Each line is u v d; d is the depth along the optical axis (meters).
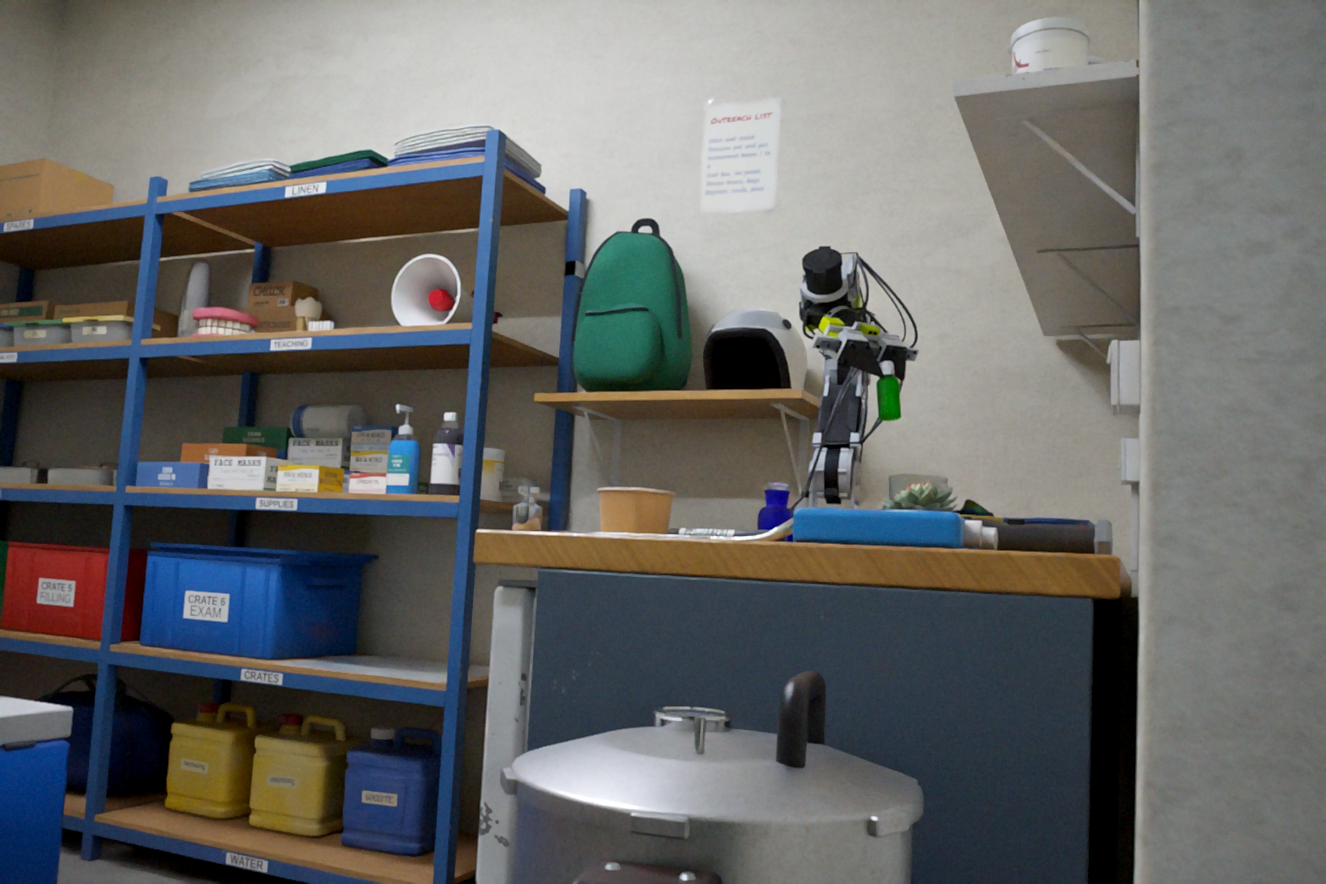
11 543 3.161
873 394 2.610
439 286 2.791
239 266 3.480
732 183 2.822
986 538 1.086
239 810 2.906
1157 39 0.298
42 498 3.050
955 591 0.914
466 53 3.217
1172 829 0.274
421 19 3.302
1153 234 0.293
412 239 3.214
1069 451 2.418
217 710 3.030
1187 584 0.279
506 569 2.955
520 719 1.093
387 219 3.062
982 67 2.597
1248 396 0.279
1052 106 1.278
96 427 3.657
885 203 2.653
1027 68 1.329
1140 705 0.284
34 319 3.483
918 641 0.919
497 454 2.703
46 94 3.948
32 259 3.698
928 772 0.903
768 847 0.583
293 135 3.454
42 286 3.855
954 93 1.269
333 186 2.753
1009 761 0.879
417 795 2.642
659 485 2.804
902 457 2.565
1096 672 1.382
